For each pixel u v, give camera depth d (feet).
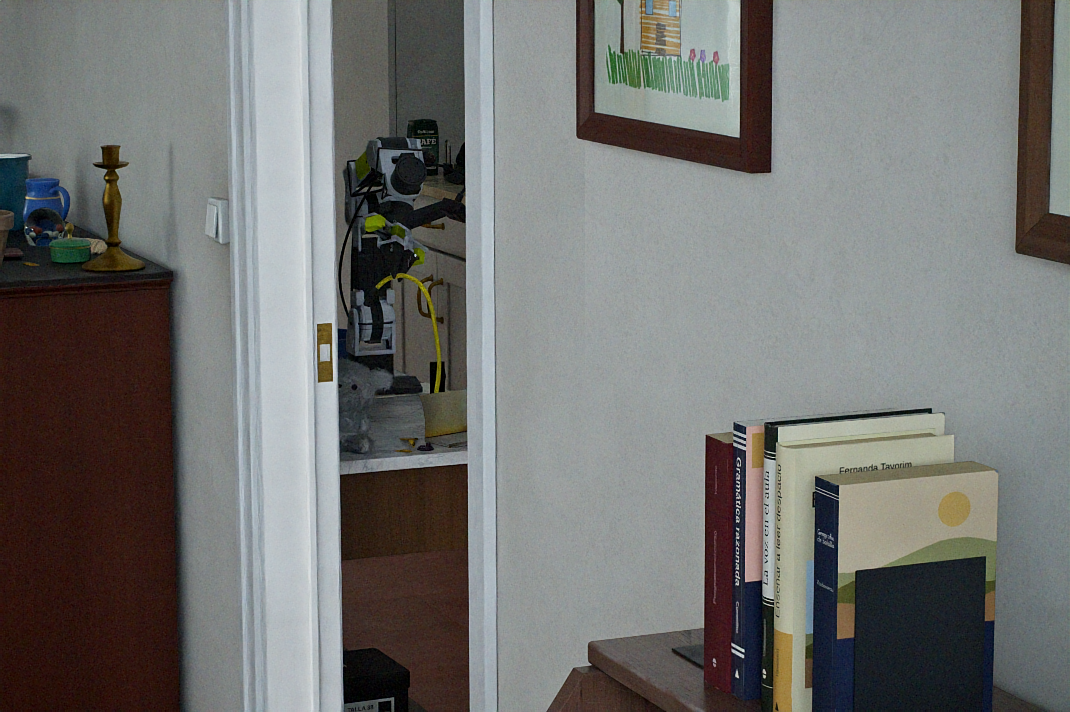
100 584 14.811
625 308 9.374
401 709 16.766
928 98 7.433
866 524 6.526
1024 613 7.163
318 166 13.440
